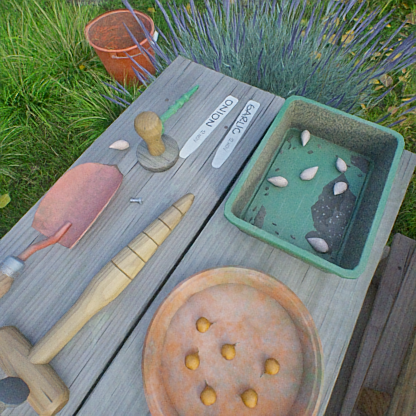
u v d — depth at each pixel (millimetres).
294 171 441
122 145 454
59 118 1402
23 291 371
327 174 439
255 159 390
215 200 426
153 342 322
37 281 376
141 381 326
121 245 397
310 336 323
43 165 1288
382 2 1719
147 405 316
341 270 324
